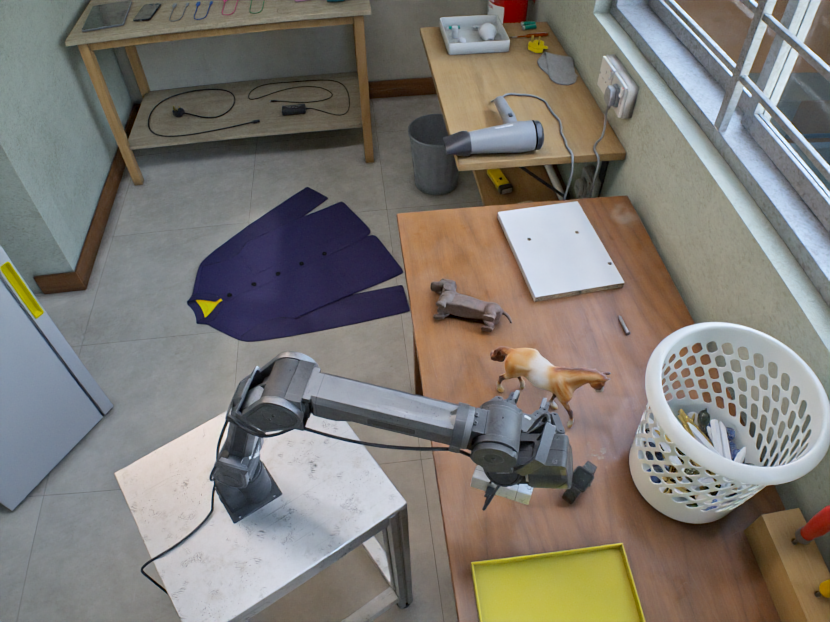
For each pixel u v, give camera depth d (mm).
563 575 945
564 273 1348
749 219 1099
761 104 1078
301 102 2845
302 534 1039
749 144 1195
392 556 1256
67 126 2310
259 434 795
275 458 1133
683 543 976
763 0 1019
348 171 2823
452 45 1880
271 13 2273
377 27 2942
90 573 1651
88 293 2347
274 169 2841
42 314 1605
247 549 1021
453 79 1807
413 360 1934
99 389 1906
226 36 2872
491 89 1769
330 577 1658
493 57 1897
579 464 1072
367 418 752
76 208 2350
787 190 1101
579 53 1810
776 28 1003
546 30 2025
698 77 1368
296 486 1097
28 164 1998
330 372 2101
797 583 859
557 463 753
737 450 1017
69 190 2299
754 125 1196
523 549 976
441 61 1880
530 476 783
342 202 2671
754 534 955
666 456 888
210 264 2431
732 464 779
